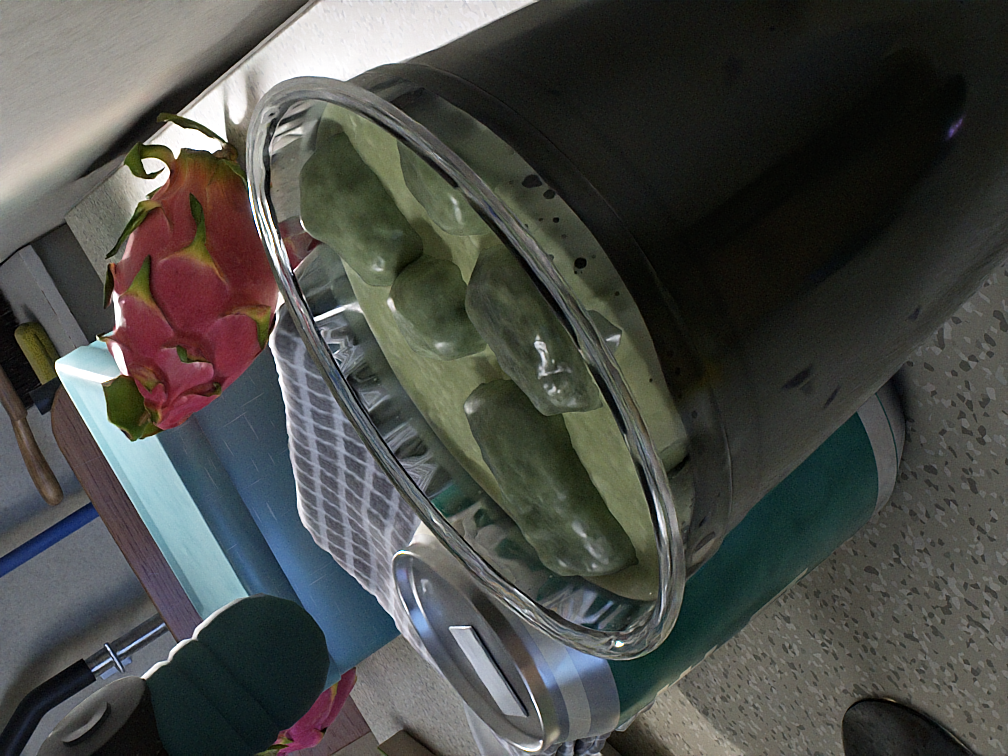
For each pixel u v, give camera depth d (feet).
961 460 1.009
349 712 4.066
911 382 1.021
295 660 0.469
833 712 1.378
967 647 1.112
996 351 0.918
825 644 1.328
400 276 0.712
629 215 0.574
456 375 0.771
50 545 6.646
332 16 1.582
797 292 0.593
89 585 6.886
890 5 0.636
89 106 1.963
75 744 0.465
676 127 0.596
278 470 2.386
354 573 1.829
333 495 1.688
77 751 0.459
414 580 1.086
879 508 1.050
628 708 0.976
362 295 0.830
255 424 2.374
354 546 1.764
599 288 0.559
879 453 1.010
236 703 0.463
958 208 0.634
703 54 0.618
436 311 0.695
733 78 0.610
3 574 6.589
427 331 0.699
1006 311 0.891
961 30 0.638
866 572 1.202
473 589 0.971
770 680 1.470
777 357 0.593
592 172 0.581
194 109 2.159
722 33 0.625
